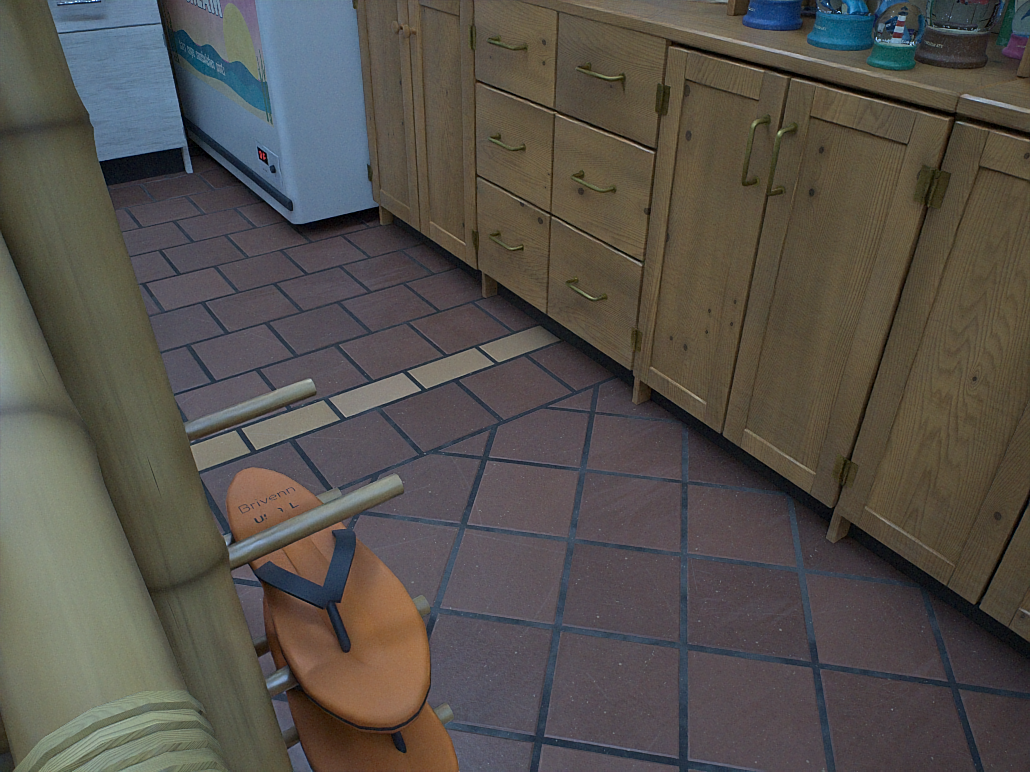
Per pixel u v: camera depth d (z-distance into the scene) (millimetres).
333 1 2301
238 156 2799
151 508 420
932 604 1391
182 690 154
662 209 1565
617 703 1226
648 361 1745
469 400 1872
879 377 1287
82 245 378
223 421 584
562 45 1651
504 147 1869
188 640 448
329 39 2343
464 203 2169
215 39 2605
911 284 1192
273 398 602
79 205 374
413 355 2029
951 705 1229
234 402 1854
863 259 1250
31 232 369
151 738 141
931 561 1316
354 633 511
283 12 2238
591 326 1874
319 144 2472
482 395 1889
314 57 2343
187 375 1943
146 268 2410
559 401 1876
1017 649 1307
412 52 2142
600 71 1585
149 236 2598
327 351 2040
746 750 1165
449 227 2288
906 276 1210
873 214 1212
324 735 560
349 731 562
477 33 1878
